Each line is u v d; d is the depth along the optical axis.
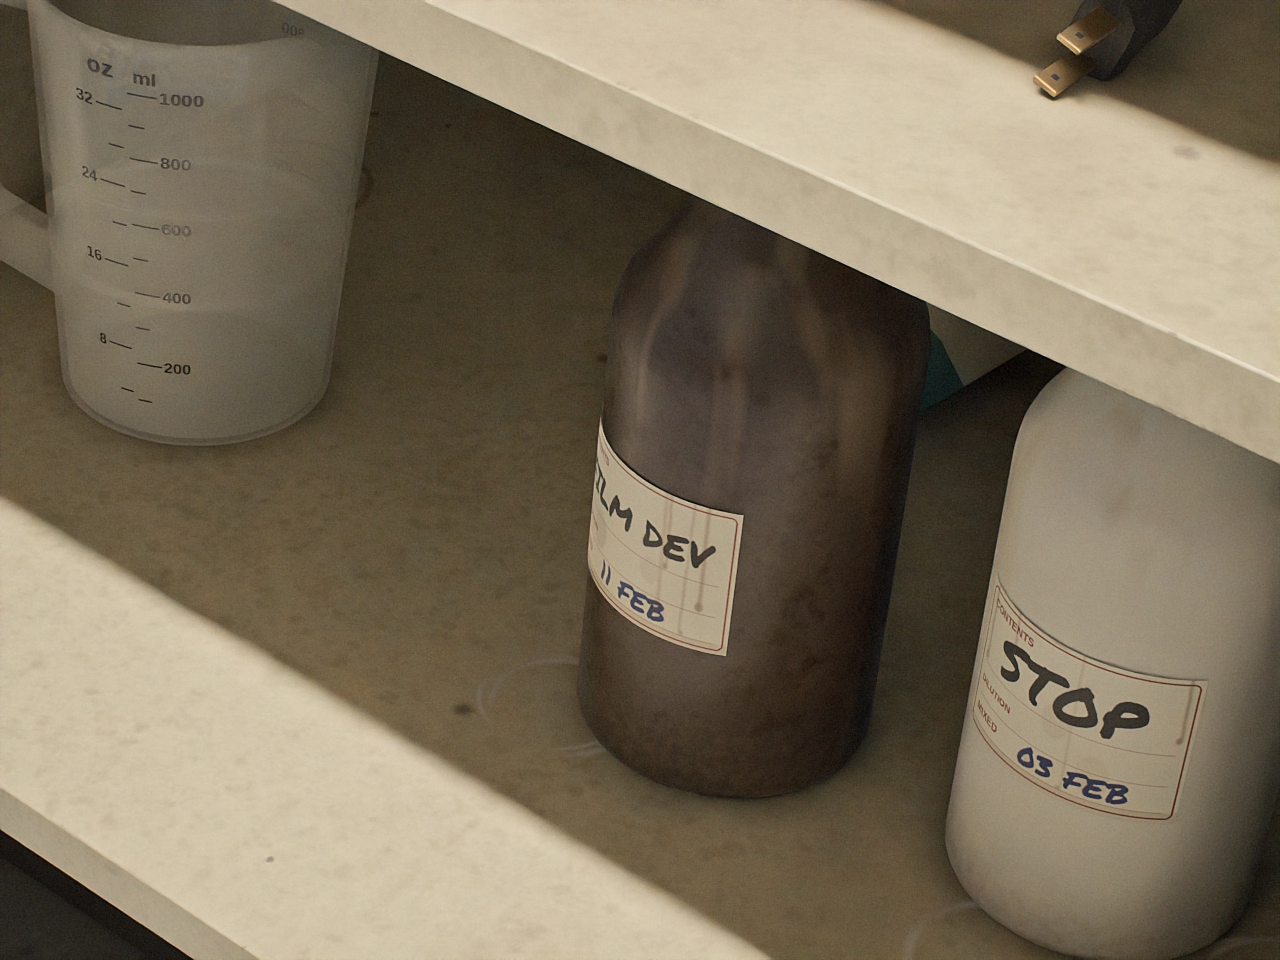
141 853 0.903
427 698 0.972
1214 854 0.877
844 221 0.644
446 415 1.104
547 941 0.887
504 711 0.970
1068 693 0.849
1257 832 0.889
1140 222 0.638
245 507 1.048
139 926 1.030
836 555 0.896
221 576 1.015
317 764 0.942
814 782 0.948
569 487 1.073
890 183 0.642
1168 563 0.815
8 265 1.161
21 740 0.939
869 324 0.865
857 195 0.639
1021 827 0.881
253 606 1.003
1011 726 0.870
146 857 0.902
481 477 1.074
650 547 0.900
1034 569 0.843
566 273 1.191
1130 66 0.696
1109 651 0.836
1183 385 0.607
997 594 0.866
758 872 0.919
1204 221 0.640
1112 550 0.820
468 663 0.988
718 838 0.930
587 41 0.684
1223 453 0.811
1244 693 0.843
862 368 0.863
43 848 0.921
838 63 0.685
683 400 0.868
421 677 0.981
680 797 0.944
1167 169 0.658
